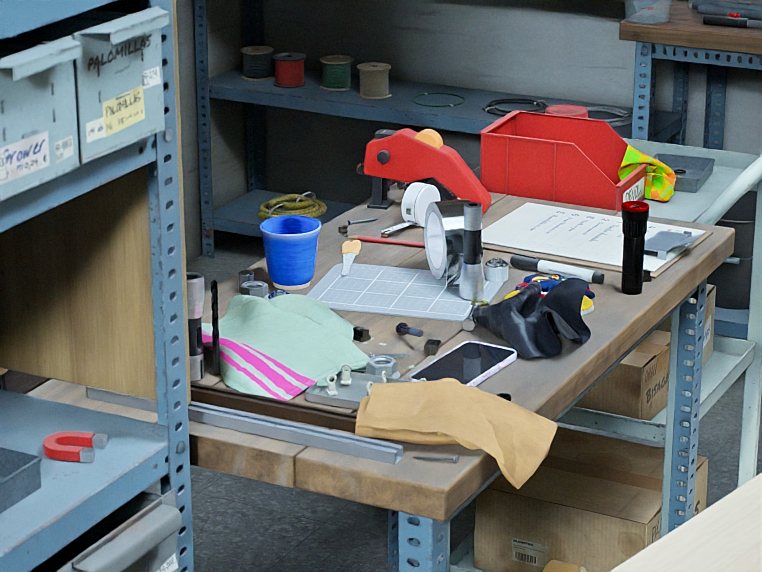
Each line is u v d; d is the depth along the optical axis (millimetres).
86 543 2194
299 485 2143
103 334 2156
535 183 3124
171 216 2039
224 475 4186
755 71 4938
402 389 2204
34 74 1763
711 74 4975
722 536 1921
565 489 3384
